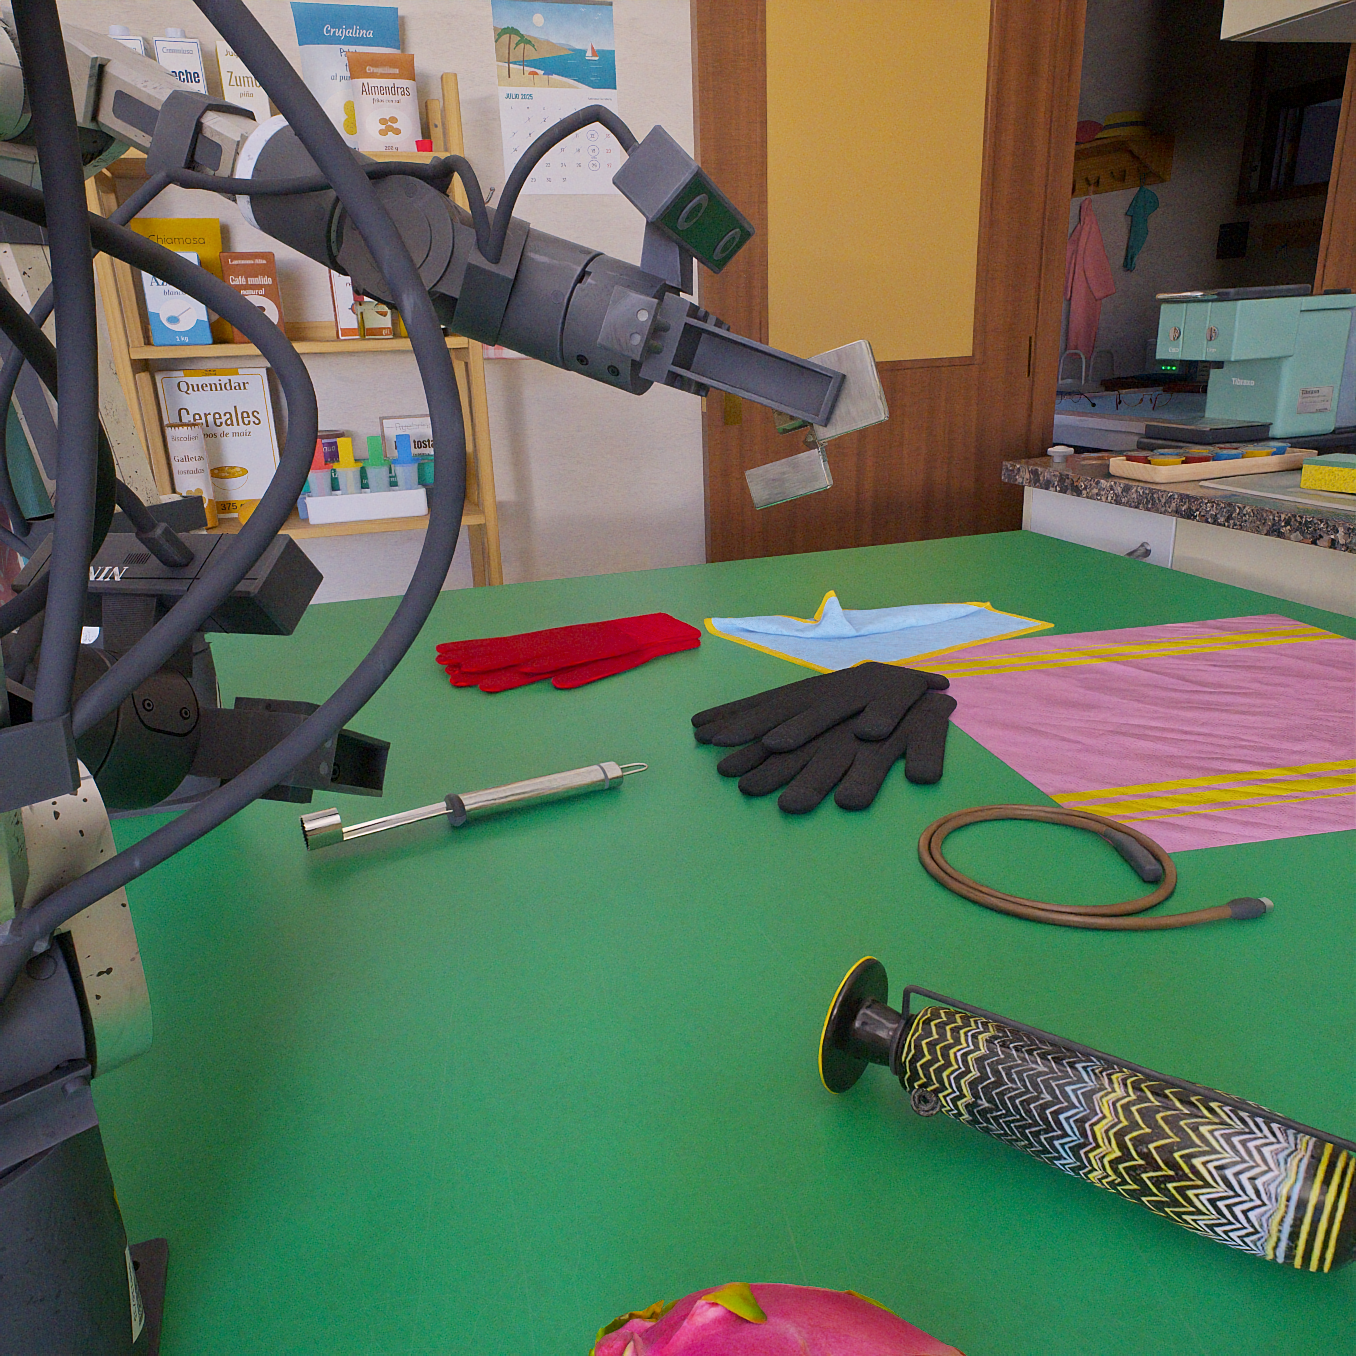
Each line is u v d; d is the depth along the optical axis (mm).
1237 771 704
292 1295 352
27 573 452
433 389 238
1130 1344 326
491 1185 391
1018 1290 344
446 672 951
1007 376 2594
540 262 531
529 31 2207
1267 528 1243
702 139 2207
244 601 408
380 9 2052
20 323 267
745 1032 468
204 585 259
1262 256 4263
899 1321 255
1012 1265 352
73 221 217
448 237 534
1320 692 836
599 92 2277
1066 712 814
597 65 2262
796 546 2526
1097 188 5022
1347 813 643
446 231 534
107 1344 307
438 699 894
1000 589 1172
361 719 855
